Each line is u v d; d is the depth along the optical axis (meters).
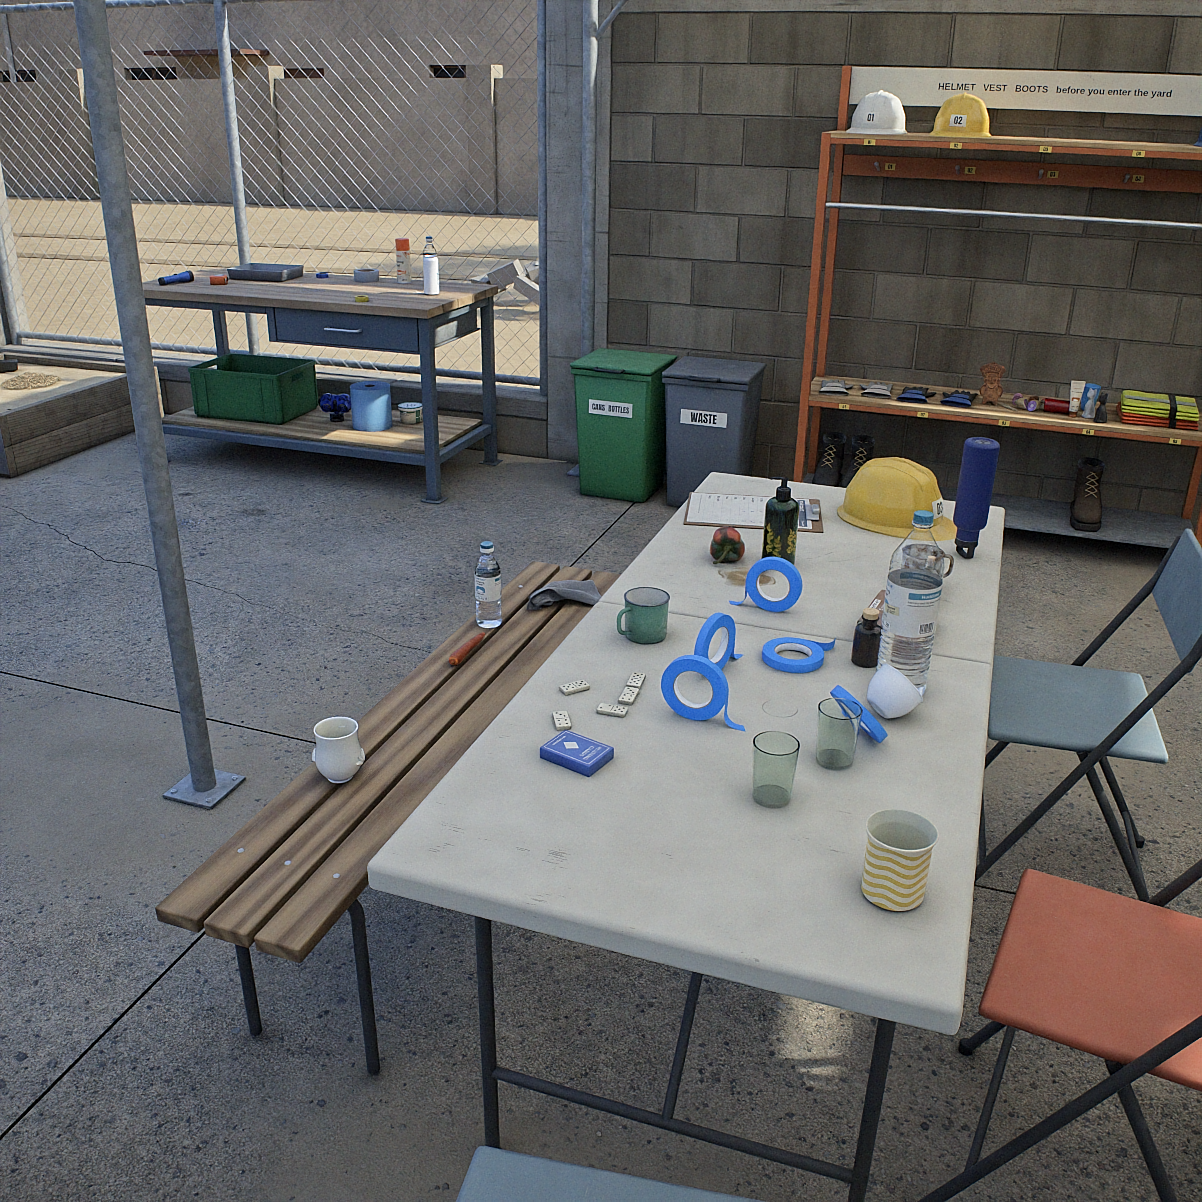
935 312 4.699
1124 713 2.405
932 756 1.724
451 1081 2.064
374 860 1.474
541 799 1.607
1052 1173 1.889
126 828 2.756
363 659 3.601
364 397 5.144
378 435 5.156
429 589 4.111
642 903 1.403
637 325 5.158
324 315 4.809
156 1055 2.103
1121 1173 1.888
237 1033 2.159
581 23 4.723
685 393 4.717
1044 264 4.484
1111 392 4.582
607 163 4.917
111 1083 2.038
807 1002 2.258
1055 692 2.488
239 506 4.901
